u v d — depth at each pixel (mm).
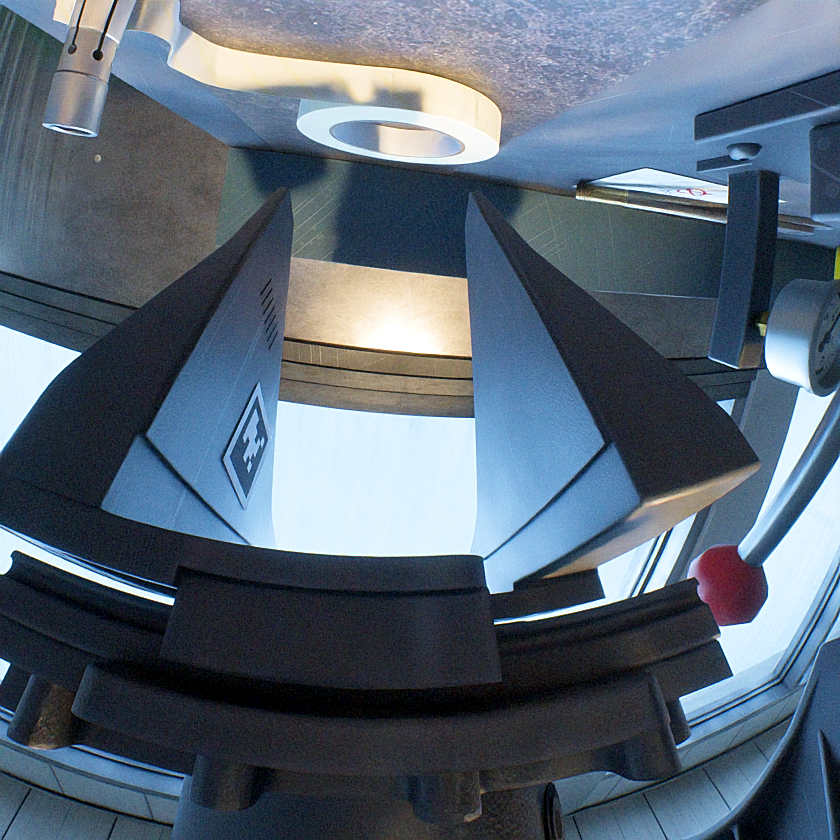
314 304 563
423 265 421
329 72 154
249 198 410
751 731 629
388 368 565
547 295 57
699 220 435
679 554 604
